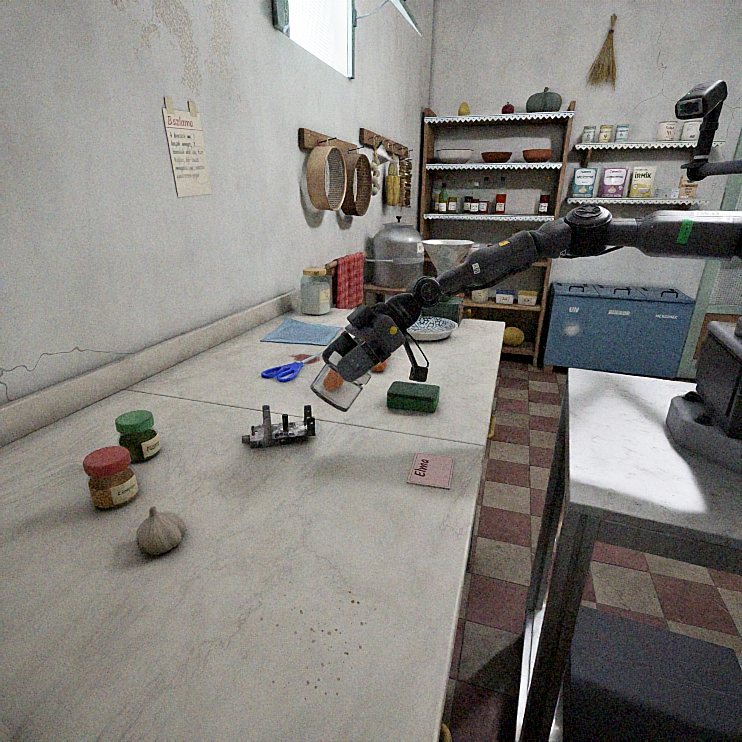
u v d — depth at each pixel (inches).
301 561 19.93
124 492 23.07
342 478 25.85
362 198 83.53
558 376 133.60
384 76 93.50
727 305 122.81
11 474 25.98
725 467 26.46
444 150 128.42
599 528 23.47
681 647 42.02
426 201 136.78
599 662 40.60
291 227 63.28
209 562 19.83
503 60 125.95
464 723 45.03
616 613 57.13
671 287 132.51
